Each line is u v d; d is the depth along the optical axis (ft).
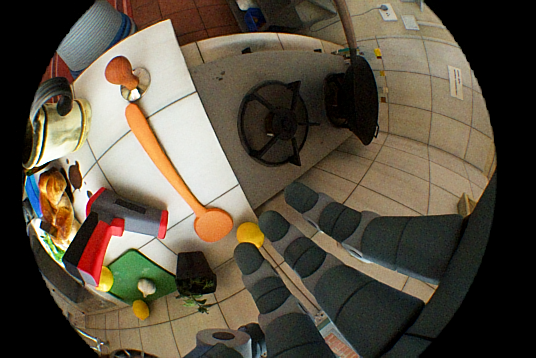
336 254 0.892
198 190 0.810
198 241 0.920
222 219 0.917
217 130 0.880
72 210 0.251
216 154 0.799
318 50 1.127
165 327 0.549
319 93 1.226
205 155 0.766
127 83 0.304
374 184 1.262
